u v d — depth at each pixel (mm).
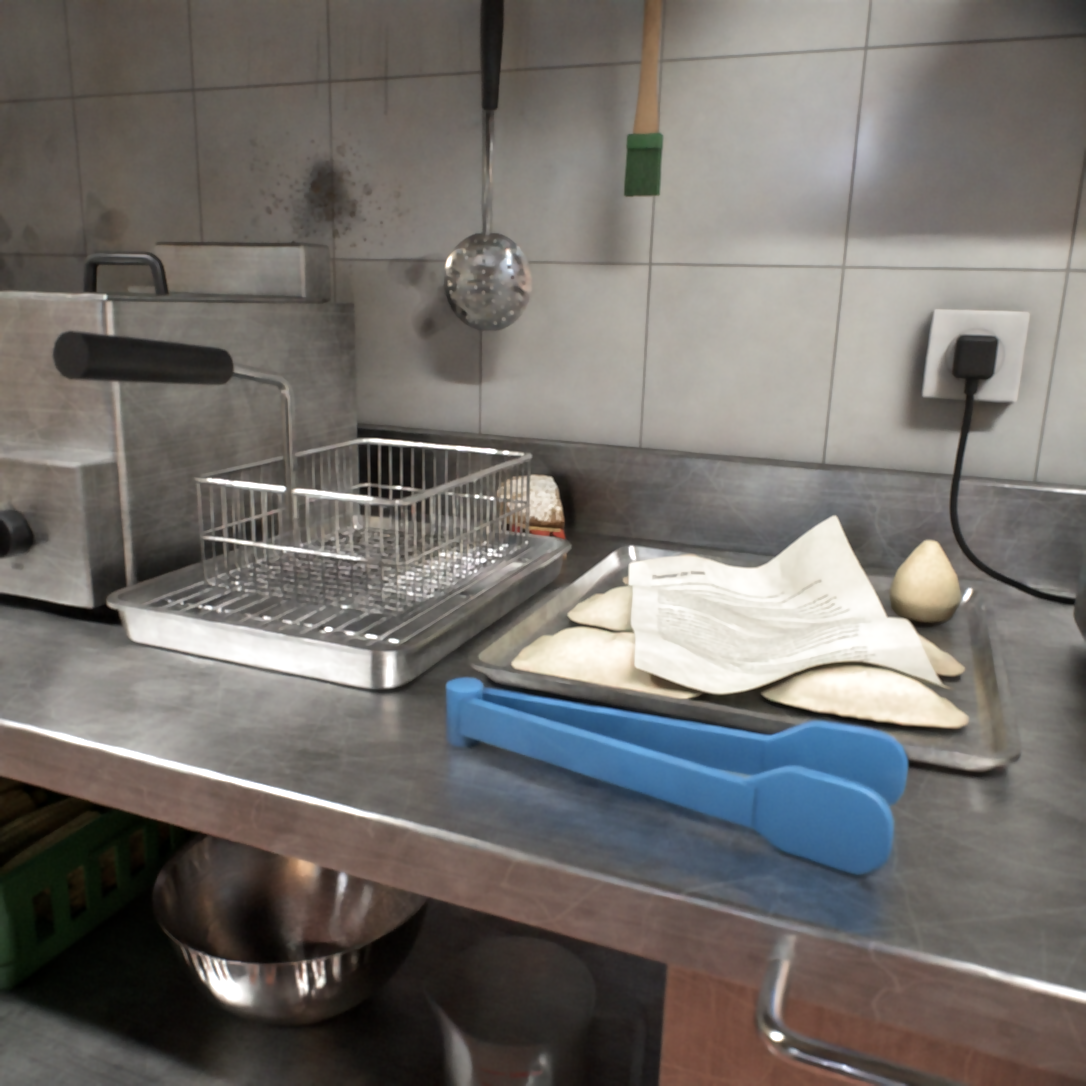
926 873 453
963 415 938
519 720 536
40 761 576
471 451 906
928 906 428
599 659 655
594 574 888
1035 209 878
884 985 404
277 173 1164
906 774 496
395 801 503
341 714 605
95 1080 801
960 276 913
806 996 419
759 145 954
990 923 417
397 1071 819
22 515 747
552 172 1037
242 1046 841
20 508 746
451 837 474
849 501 977
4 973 890
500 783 525
